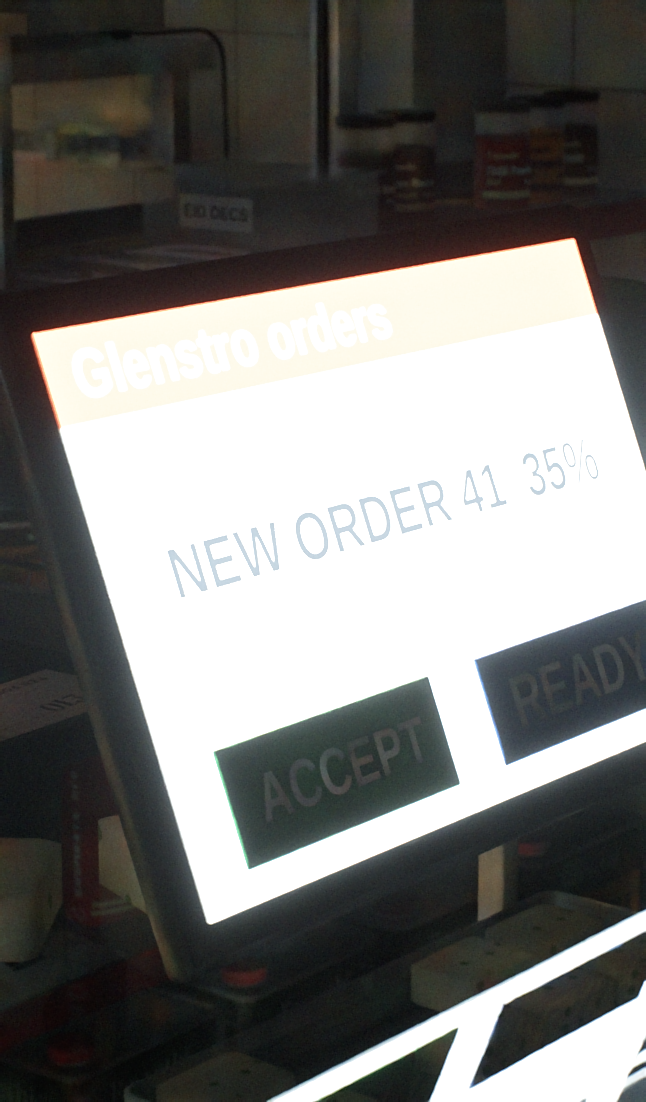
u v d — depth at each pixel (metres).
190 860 0.665
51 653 0.981
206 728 0.678
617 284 1.195
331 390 0.739
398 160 3.174
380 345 0.758
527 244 0.817
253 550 0.704
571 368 0.818
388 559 0.740
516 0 3.686
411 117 3.161
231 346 0.715
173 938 0.659
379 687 0.726
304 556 0.717
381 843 0.713
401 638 0.737
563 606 0.789
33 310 0.669
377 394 0.752
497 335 0.796
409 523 0.750
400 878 0.716
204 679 0.681
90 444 0.672
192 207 3.045
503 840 0.751
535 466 0.795
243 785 0.682
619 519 0.818
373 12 3.586
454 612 0.755
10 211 2.716
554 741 0.771
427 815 0.728
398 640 0.736
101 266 2.882
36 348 0.667
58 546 0.660
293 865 0.689
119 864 0.753
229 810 0.677
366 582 0.732
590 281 0.835
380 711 0.723
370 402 0.750
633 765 0.797
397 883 0.717
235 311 0.719
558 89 3.669
